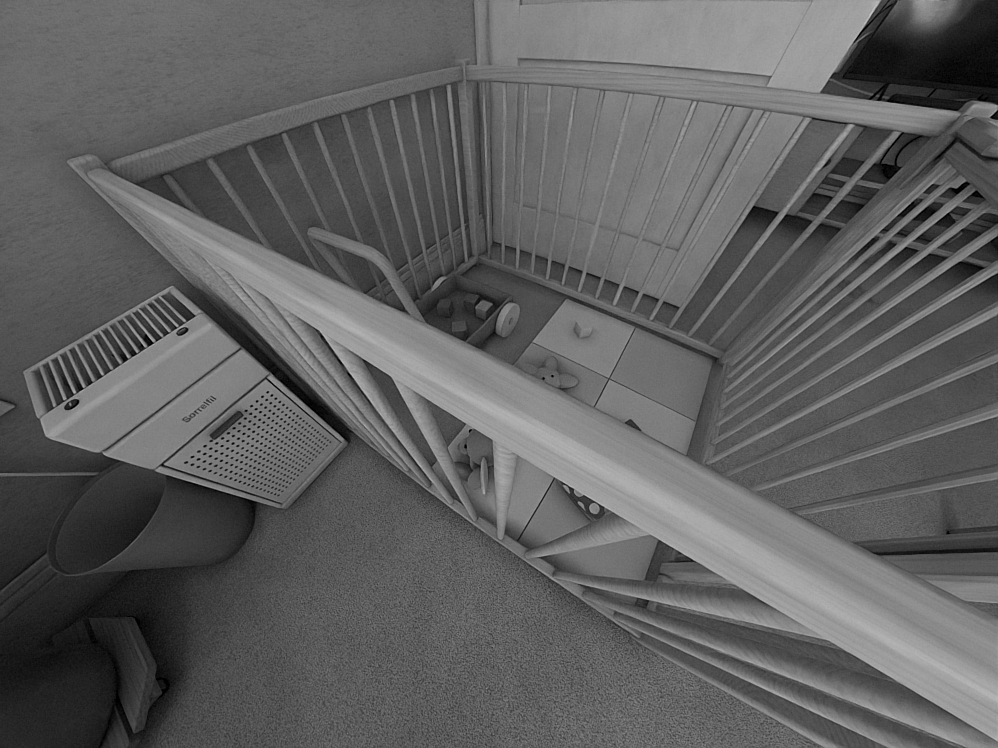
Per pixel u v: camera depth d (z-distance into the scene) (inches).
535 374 31.86
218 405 16.67
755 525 2.68
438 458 9.82
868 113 15.36
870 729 5.25
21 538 16.84
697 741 16.64
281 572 23.17
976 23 29.11
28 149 11.47
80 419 11.55
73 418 11.39
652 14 21.51
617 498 3.33
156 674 19.17
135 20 12.11
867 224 18.00
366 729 17.62
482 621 21.08
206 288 18.30
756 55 20.08
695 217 31.03
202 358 14.81
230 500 23.47
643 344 35.61
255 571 23.21
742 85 17.62
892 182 16.65
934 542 7.47
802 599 2.52
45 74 10.95
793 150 41.05
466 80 26.92
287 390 20.53
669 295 39.18
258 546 24.35
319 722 17.82
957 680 2.03
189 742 17.14
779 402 18.74
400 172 29.00
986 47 29.72
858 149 45.12
